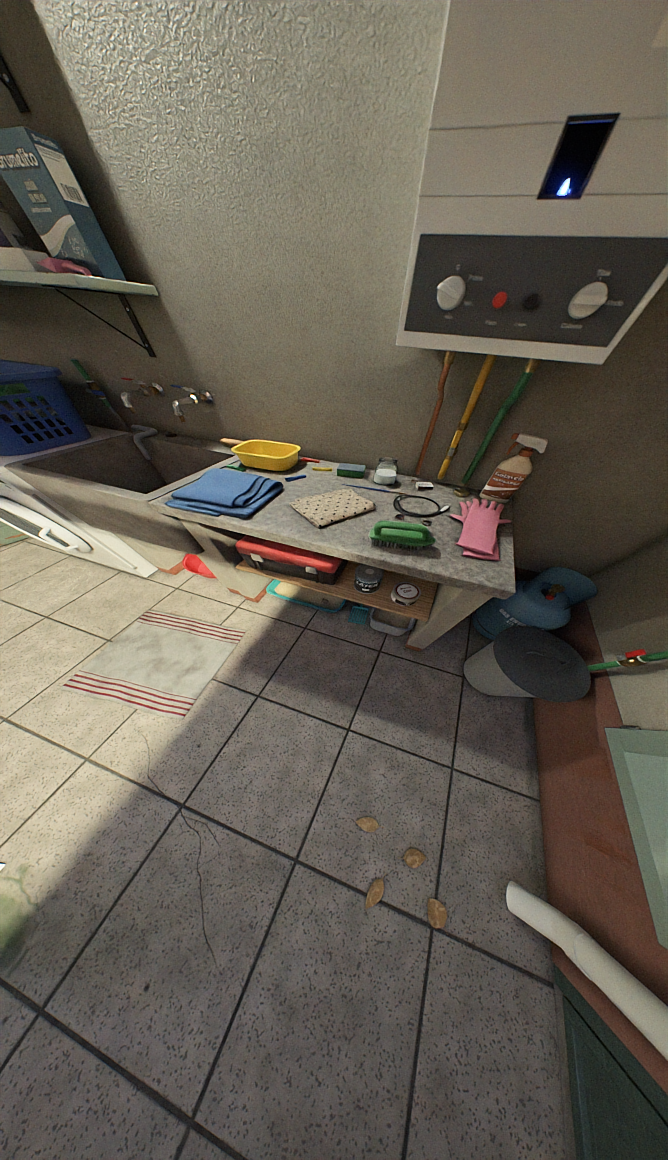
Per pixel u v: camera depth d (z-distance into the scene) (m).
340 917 0.671
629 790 0.637
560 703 0.956
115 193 0.566
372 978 0.611
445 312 0.425
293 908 0.677
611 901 0.583
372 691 1.091
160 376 0.914
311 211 0.505
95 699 1.006
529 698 1.110
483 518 0.699
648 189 0.294
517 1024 0.580
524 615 1.019
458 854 0.764
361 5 0.347
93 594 1.369
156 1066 0.526
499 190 0.322
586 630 0.985
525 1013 0.590
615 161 0.287
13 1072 0.514
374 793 0.853
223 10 0.376
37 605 1.300
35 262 0.594
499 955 0.644
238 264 0.603
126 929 0.639
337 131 0.427
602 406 0.617
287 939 0.642
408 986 0.606
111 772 0.854
